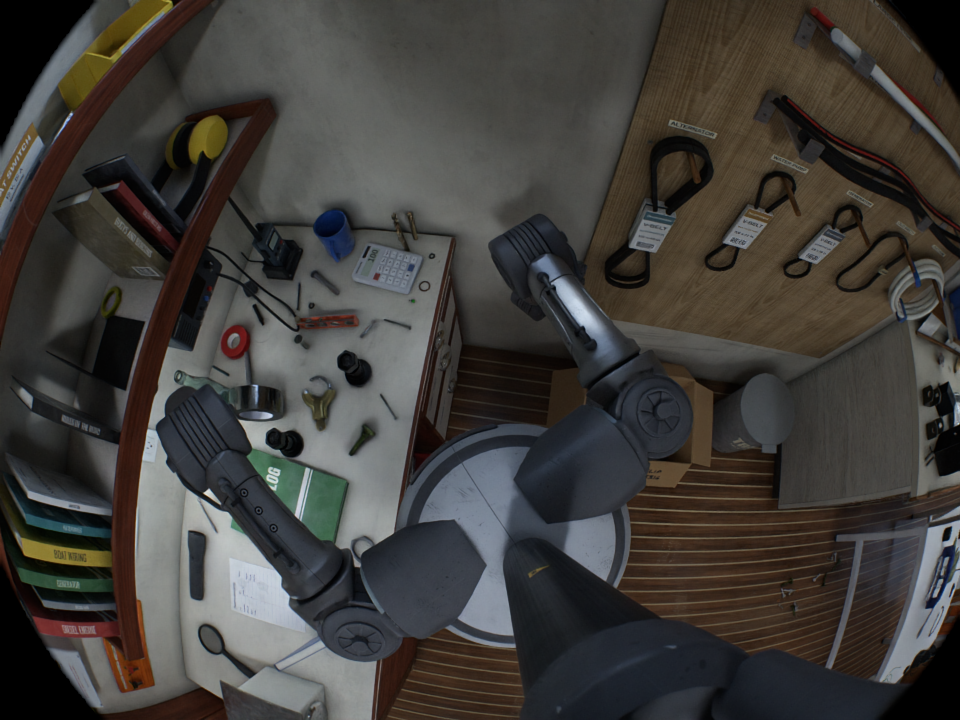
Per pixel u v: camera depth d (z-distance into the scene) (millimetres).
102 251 426
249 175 847
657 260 959
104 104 238
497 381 1710
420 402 888
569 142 687
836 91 374
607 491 380
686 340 1386
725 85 469
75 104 251
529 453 408
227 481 327
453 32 493
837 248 717
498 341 1676
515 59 533
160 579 660
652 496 1562
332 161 801
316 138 733
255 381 899
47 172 184
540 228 497
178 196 569
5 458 207
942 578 606
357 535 799
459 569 351
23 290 289
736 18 348
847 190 554
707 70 455
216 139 553
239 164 579
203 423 329
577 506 373
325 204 954
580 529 371
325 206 962
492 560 355
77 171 358
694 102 521
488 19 465
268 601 739
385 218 993
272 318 948
